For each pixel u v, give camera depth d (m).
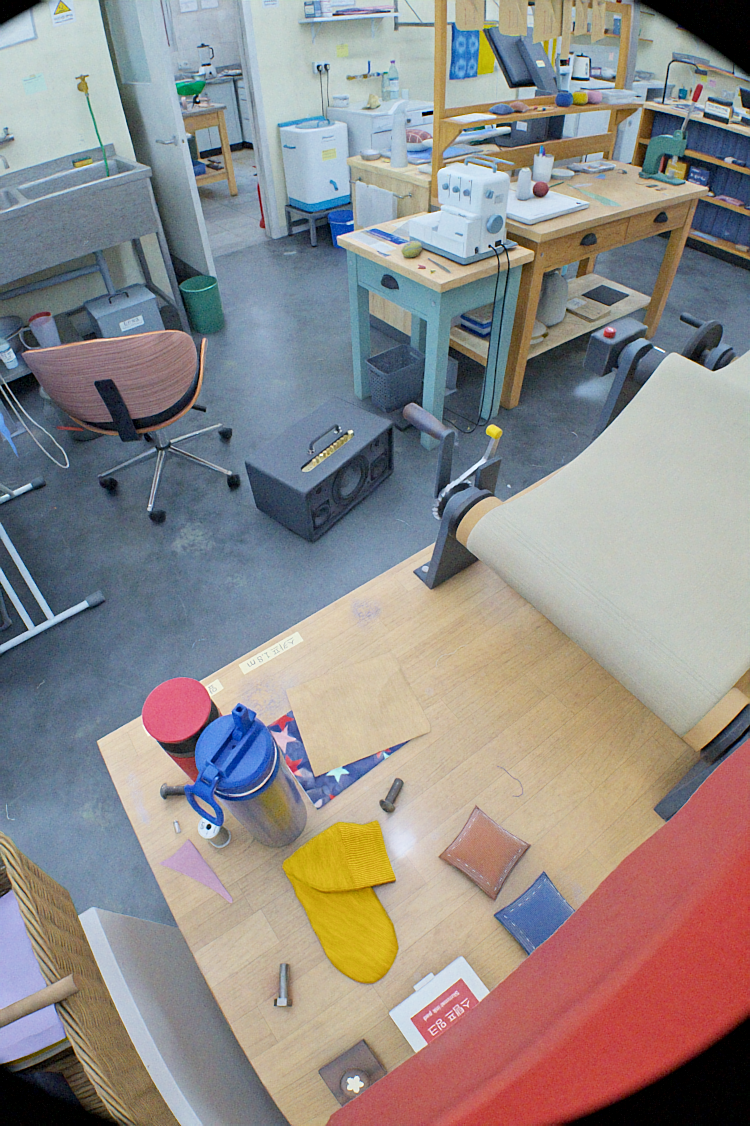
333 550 1.970
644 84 4.346
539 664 0.762
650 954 0.150
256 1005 0.520
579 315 2.588
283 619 1.788
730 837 0.181
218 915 0.581
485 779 0.664
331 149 3.487
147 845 0.635
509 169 2.228
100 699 1.638
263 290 3.453
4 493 2.310
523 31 1.788
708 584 0.619
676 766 0.652
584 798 0.638
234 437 2.448
